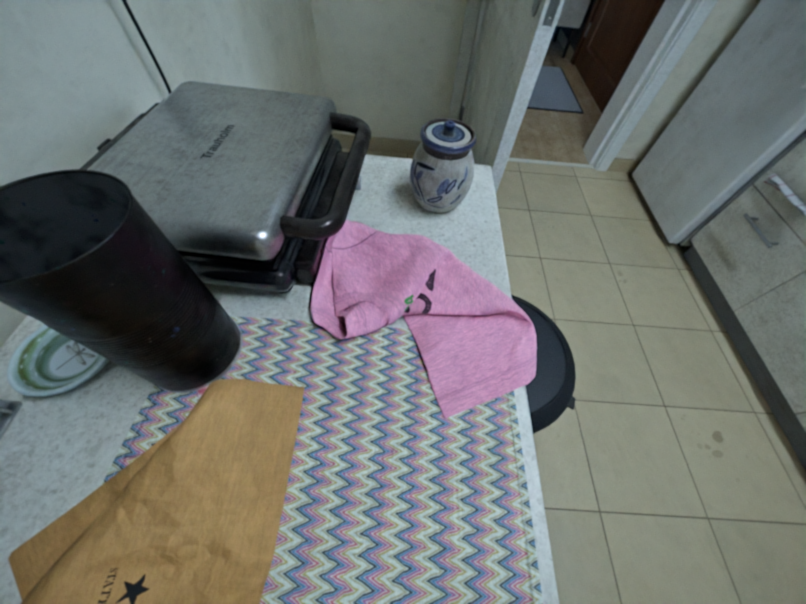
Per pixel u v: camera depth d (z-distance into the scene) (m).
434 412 0.346
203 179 0.354
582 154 2.007
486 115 1.155
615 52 2.196
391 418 0.340
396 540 0.283
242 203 0.337
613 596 0.848
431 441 0.329
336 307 0.404
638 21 1.987
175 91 0.454
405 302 0.393
